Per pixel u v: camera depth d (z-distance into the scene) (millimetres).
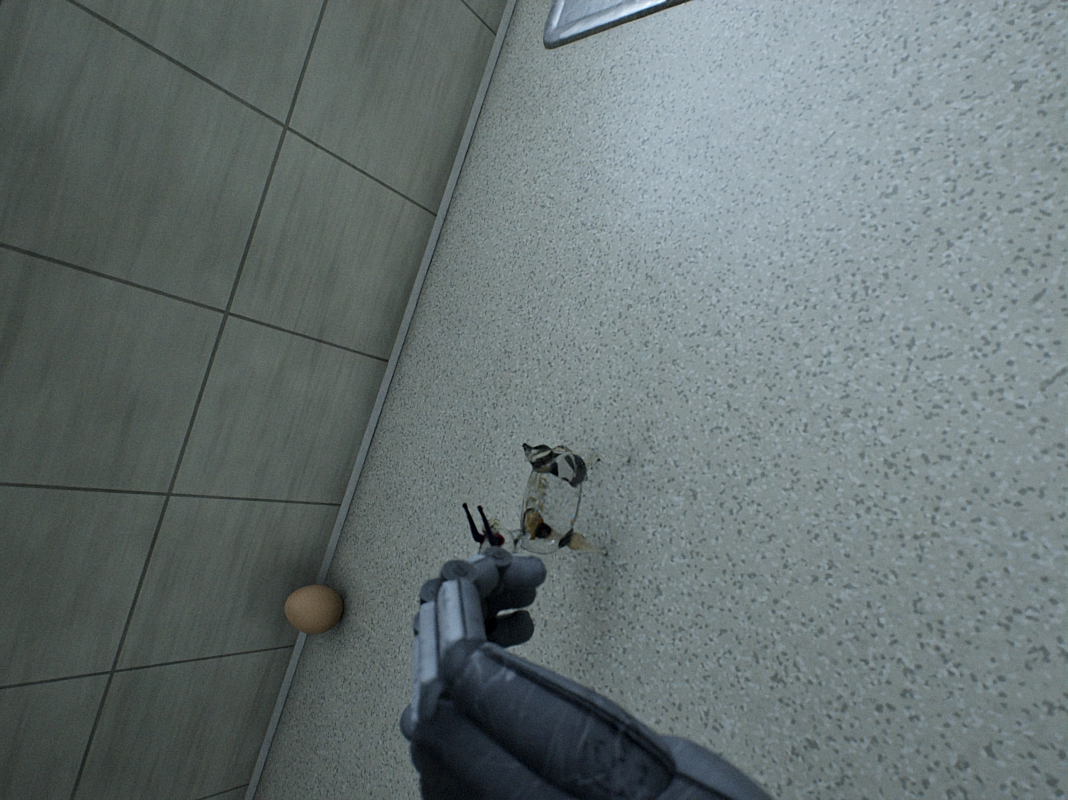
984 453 192
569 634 300
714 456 263
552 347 359
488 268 429
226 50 352
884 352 221
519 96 451
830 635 213
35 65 295
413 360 479
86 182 322
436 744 121
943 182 219
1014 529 182
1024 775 169
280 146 389
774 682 223
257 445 433
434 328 466
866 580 209
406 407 471
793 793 210
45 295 322
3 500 333
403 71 436
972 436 195
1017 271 197
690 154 312
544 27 441
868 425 219
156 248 353
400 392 483
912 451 207
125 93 323
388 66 427
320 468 477
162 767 447
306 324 435
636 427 298
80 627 380
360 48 409
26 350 322
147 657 416
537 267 387
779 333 253
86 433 353
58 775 394
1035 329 190
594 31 397
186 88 343
